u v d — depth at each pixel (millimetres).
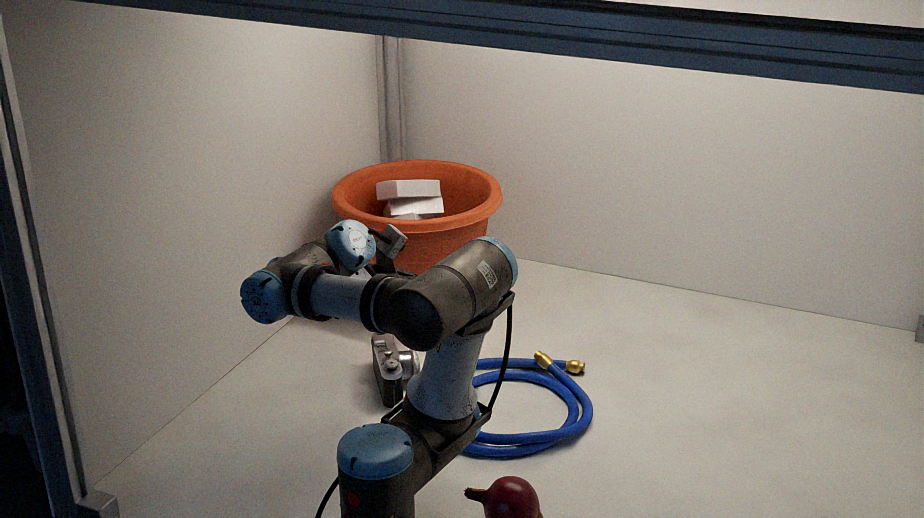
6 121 1237
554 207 2107
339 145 2017
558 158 2060
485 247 1250
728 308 1994
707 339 1894
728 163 1927
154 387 1629
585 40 890
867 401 1718
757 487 1526
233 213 1739
